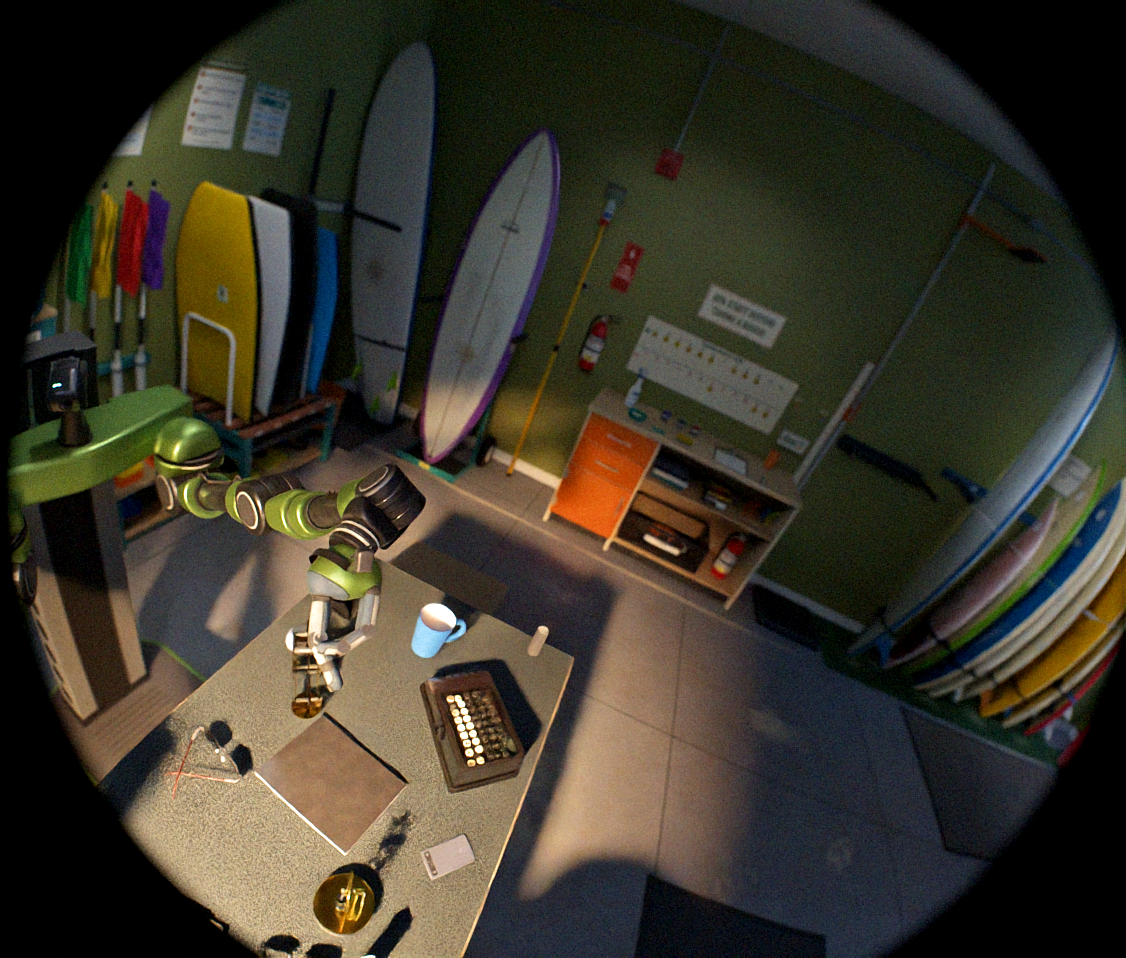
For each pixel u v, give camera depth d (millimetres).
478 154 2996
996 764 2855
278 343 2239
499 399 3640
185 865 645
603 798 1872
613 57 2599
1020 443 2847
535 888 1505
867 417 3050
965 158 2343
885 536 3319
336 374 3705
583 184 2929
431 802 918
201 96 1692
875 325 2831
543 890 1508
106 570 1063
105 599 1089
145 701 1275
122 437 849
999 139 2070
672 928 1520
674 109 2642
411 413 3860
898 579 3415
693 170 2752
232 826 738
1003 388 2758
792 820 2063
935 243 2569
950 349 2764
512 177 2714
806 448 3227
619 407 3111
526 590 2723
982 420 2864
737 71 2481
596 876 1605
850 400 3027
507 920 1393
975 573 3247
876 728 2794
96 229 1510
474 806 943
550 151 2613
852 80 2349
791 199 2684
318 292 2505
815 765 2390
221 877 661
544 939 1378
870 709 2930
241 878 676
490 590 2247
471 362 3097
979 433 2898
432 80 2496
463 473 3455
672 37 2484
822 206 2656
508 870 1526
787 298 2903
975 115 1999
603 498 3166
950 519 3154
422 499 701
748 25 2341
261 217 2033
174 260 2024
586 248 3077
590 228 3023
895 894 1853
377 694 1068
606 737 2122
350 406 3671
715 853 1820
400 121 2616
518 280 2893
